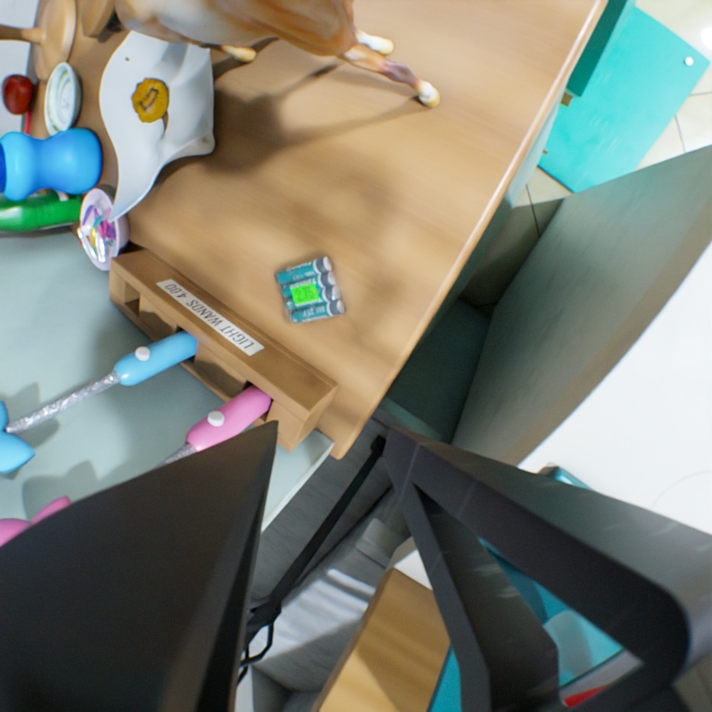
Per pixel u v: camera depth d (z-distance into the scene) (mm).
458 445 378
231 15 93
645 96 561
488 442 282
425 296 219
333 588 354
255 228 256
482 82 152
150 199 297
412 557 234
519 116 152
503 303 818
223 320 282
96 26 203
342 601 360
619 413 134
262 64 198
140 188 267
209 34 106
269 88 204
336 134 200
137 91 228
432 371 612
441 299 220
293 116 206
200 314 276
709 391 109
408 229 206
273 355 273
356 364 263
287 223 242
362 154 199
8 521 120
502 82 147
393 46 161
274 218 245
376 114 184
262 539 742
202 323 268
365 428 468
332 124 198
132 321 315
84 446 203
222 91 219
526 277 676
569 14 114
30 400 205
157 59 213
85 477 188
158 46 203
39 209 303
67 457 191
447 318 847
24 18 539
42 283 297
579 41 119
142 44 200
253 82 207
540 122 150
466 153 173
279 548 723
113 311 314
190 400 275
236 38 111
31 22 565
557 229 609
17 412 193
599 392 136
